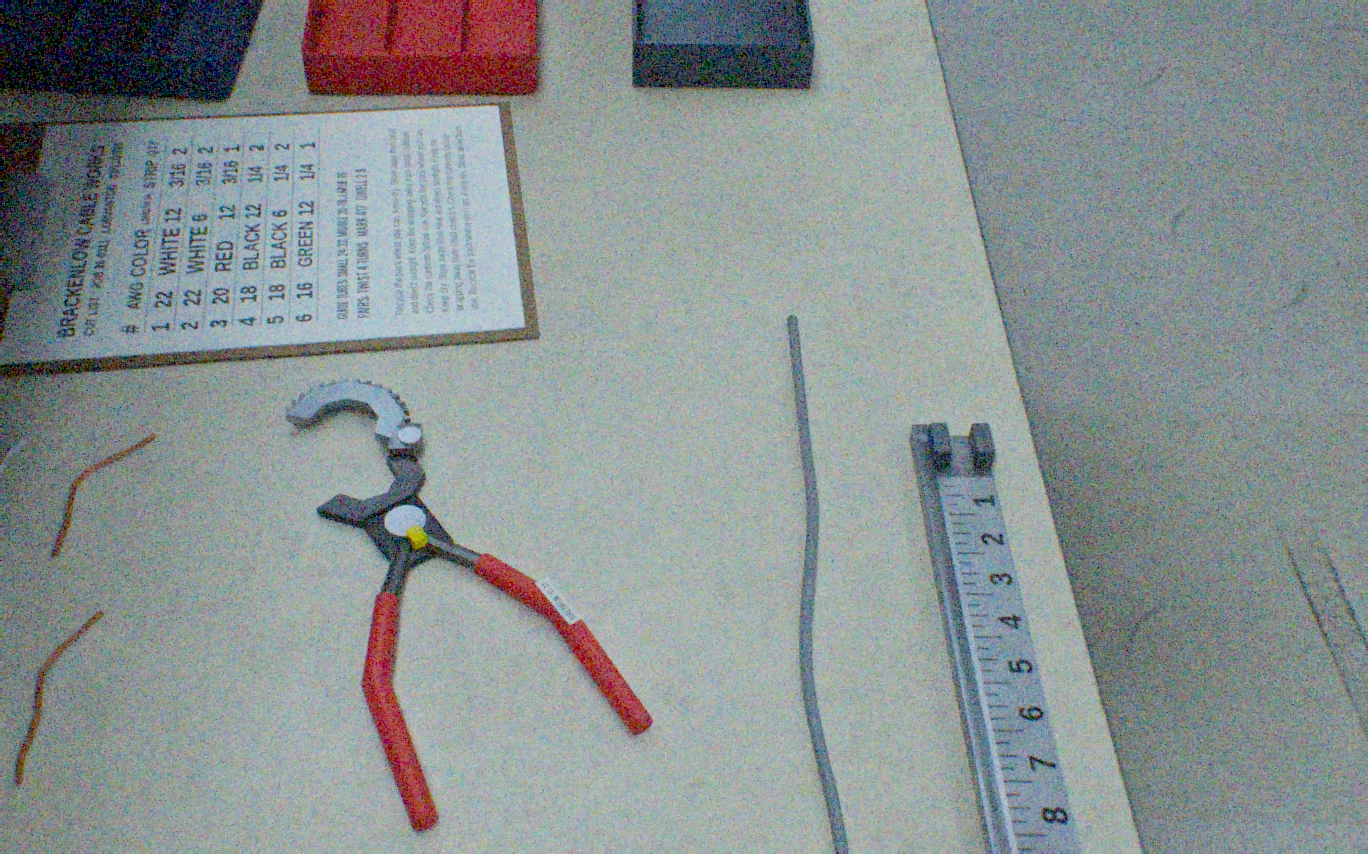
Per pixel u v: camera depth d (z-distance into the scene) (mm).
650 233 942
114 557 759
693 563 764
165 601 741
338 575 754
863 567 766
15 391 835
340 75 1019
